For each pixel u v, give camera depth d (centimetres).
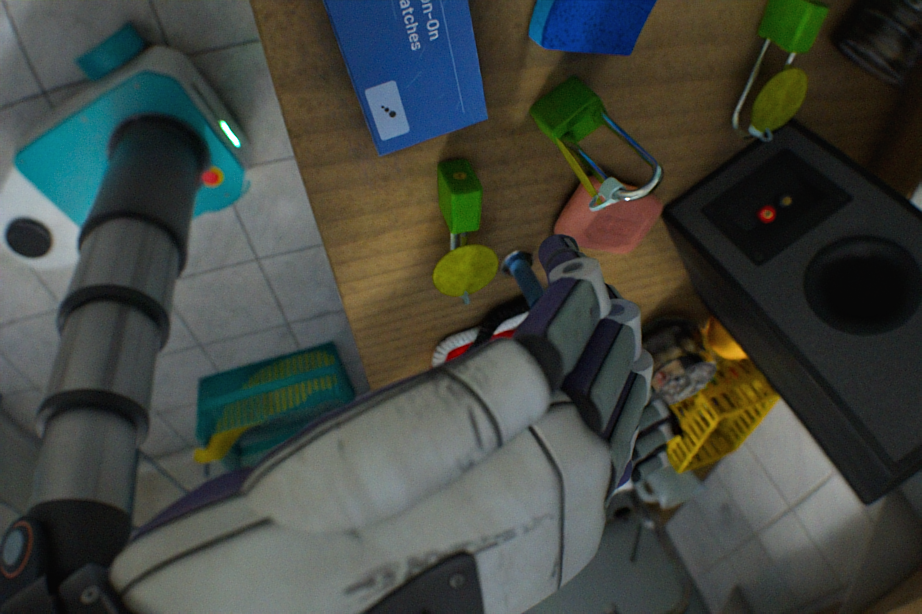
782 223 39.5
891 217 33.2
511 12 28.9
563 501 10.2
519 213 40.6
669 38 33.1
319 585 7.8
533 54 31.2
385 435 8.7
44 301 128.4
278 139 119.6
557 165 38.3
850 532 65.2
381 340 46.7
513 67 31.5
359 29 25.0
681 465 80.3
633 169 41.0
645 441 42.8
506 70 31.5
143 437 54.0
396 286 42.2
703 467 99.7
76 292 56.4
